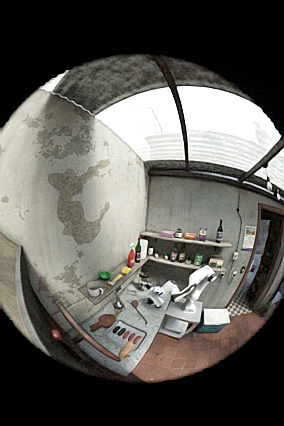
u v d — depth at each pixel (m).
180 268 1.270
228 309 0.842
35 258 0.274
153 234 1.322
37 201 0.290
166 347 0.494
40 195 0.301
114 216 0.848
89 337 0.085
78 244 0.539
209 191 1.077
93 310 0.582
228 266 0.913
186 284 1.208
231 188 0.908
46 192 0.329
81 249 0.560
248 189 0.754
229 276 0.879
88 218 0.603
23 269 0.134
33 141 0.165
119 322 0.545
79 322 0.406
